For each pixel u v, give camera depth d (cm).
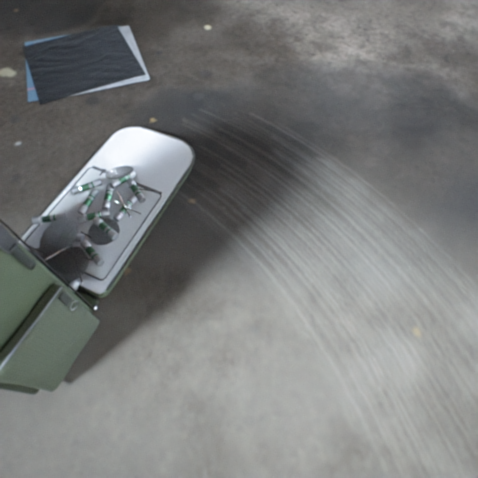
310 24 94.3
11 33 92.7
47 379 41.3
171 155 66.7
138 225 58.1
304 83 80.6
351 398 45.5
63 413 44.7
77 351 45.8
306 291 53.4
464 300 52.5
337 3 100.3
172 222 60.3
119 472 41.4
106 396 45.7
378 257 56.4
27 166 67.4
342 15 96.7
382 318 51.1
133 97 78.3
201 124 73.4
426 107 75.9
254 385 46.4
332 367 47.5
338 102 77.0
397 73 82.4
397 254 56.7
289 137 71.2
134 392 46.0
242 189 64.0
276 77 81.9
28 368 36.7
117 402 45.4
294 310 51.8
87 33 91.9
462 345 49.0
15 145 70.4
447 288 53.5
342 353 48.5
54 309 37.3
